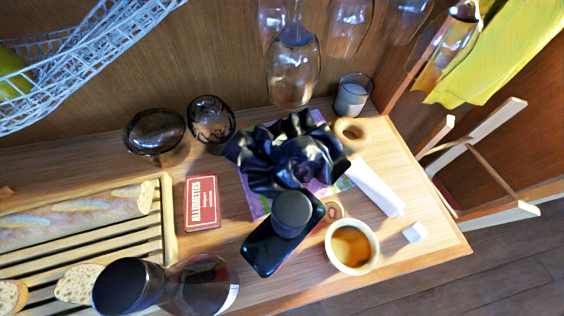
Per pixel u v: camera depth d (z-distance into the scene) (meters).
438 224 0.466
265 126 0.559
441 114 0.952
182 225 0.444
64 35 0.353
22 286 0.344
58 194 0.464
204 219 0.430
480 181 1.000
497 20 0.461
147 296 0.140
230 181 0.494
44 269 0.387
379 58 0.558
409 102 0.810
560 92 0.704
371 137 0.570
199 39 0.410
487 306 1.154
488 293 1.184
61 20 0.336
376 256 0.347
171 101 0.514
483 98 0.650
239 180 0.496
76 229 0.377
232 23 0.400
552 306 1.166
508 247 1.306
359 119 0.598
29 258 0.378
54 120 0.481
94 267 0.356
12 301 0.330
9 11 0.313
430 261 0.430
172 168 0.504
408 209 0.479
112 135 0.541
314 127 0.556
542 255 1.291
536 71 0.749
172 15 0.366
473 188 1.037
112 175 0.490
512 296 1.181
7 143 0.502
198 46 0.420
